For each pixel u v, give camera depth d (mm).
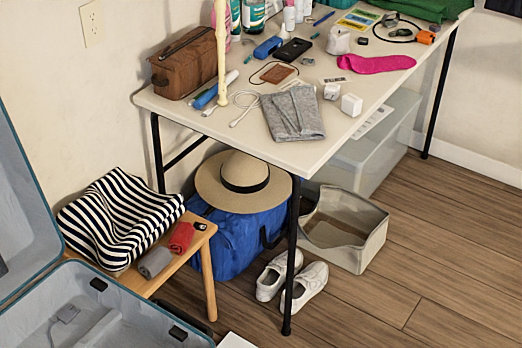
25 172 1436
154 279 1728
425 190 2696
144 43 1868
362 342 2119
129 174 1996
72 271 1557
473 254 2424
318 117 1772
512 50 2421
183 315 1457
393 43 2135
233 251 2207
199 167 2363
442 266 2376
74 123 1752
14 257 1555
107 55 1758
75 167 1823
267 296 2222
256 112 1822
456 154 2800
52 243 1552
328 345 2108
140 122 1994
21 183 1479
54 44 1587
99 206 1807
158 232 1791
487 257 2414
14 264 1531
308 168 1636
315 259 2394
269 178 2299
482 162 2746
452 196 2670
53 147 1720
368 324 2174
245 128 1763
